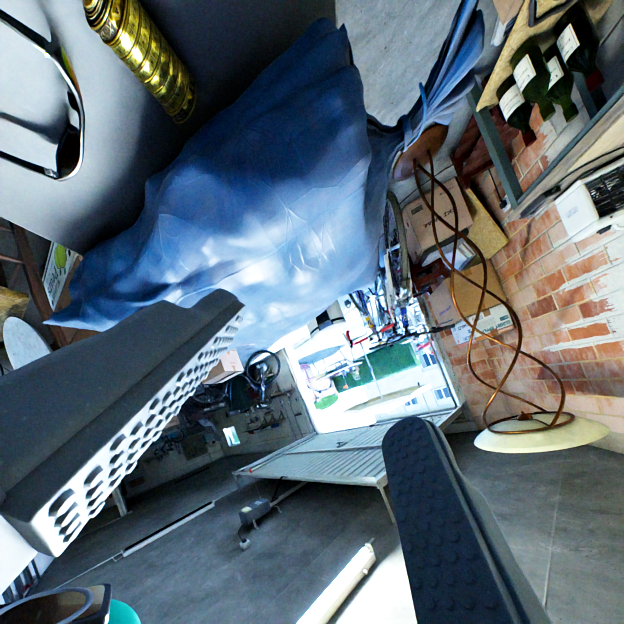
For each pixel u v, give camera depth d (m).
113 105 0.325
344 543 1.599
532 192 0.998
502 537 0.057
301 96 0.281
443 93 0.408
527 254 1.603
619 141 0.807
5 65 0.266
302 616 1.172
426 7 0.852
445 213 1.795
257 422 6.584
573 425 1.204
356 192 0.341
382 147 0.416
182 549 2.423
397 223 1.472
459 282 2.011
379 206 0.442
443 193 1.787
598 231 0.980
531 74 0.899
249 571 1.673
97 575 2.553
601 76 0.842
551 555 1.026
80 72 0.289
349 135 0.290
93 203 0.432
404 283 1.655
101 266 0.471
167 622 1.471
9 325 1.001
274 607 1.288
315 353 6.941
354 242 0.429
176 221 0.352
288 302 0.588
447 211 1.789
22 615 0.062
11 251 1.154
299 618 1.167
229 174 0.306
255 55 0.327
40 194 0.391
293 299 0.571
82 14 0.253
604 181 0.931
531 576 0.972
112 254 0.445
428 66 1.028
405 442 0.084
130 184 0.423
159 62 0.273
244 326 0.618
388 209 1.795
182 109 0.316
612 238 1.145
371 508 1.901
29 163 0.320
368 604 1.109
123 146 0.370
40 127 0.320
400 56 0.961
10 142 0.324
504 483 1.610
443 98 0.414
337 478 1.886
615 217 0.929
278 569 1.582
